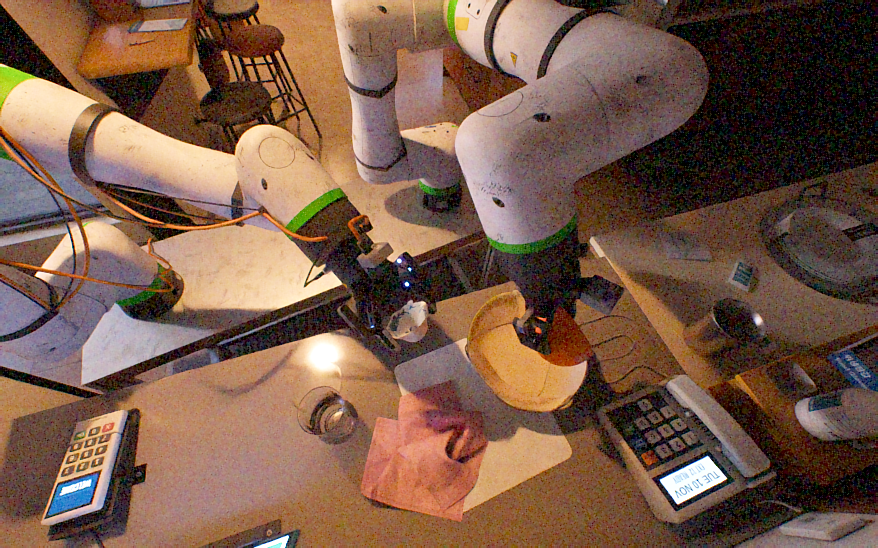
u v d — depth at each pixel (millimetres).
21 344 616
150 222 493
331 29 3389
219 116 1580
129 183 525
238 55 1911
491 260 1296
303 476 617
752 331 718
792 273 891
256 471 621
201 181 528
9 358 1656
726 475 570
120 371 850
